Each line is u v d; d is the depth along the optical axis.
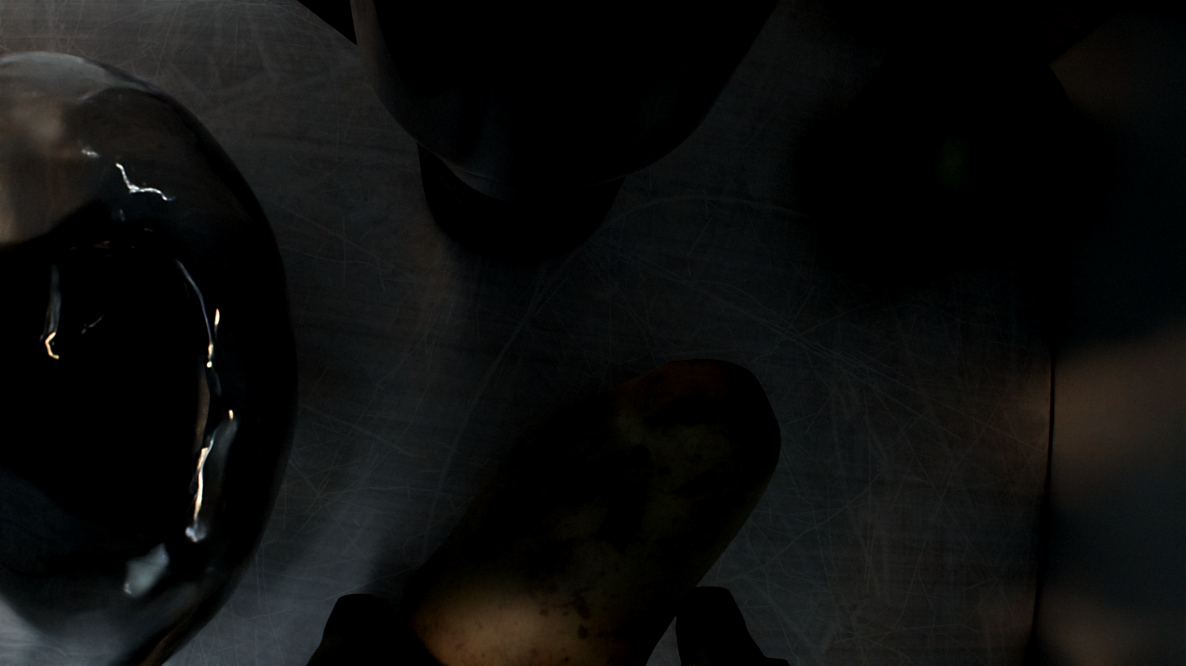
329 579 0.195
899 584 0.215
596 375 0.214
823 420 0.220
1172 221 0.187
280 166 0.212
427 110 0.119
